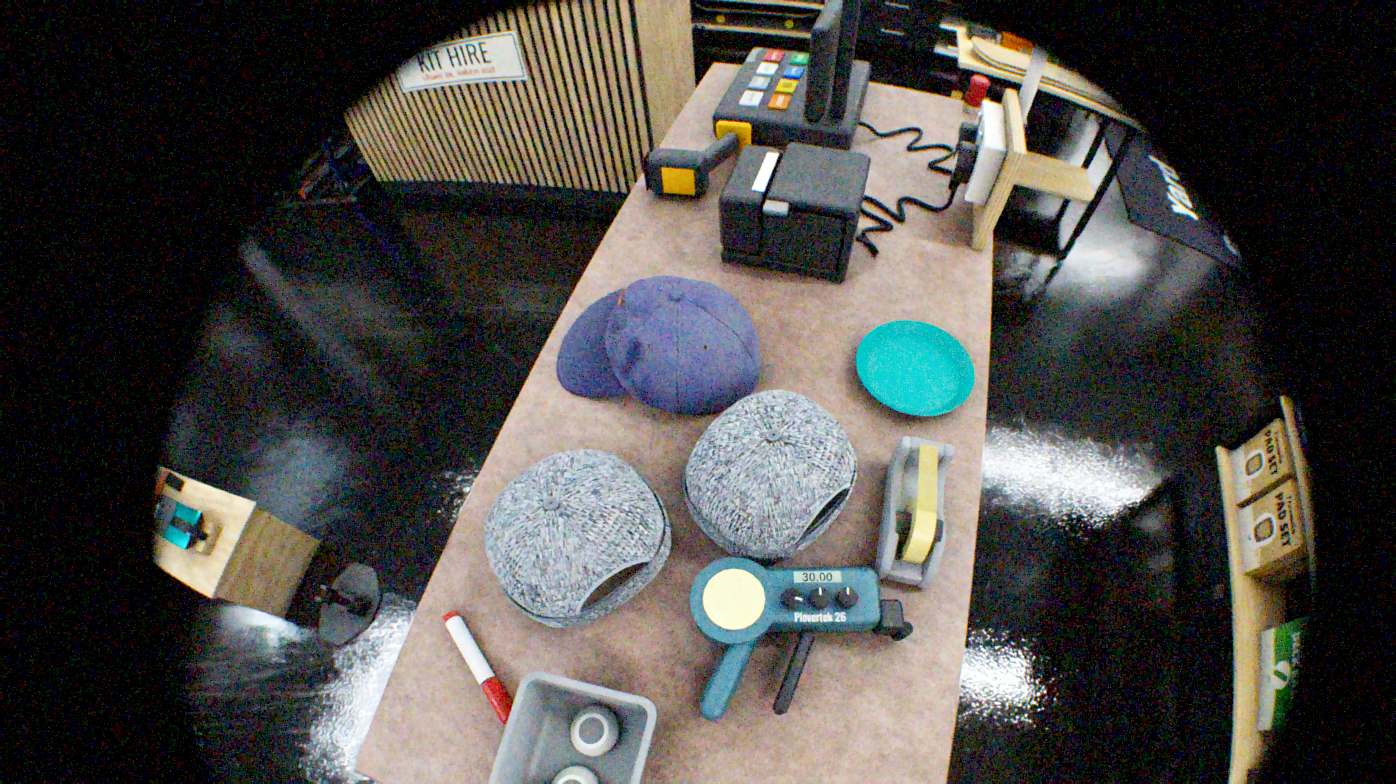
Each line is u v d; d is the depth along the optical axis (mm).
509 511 461
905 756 472
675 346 538
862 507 565
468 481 1627
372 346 1857
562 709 489
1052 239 2019
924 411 604
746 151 643
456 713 491
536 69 1559
